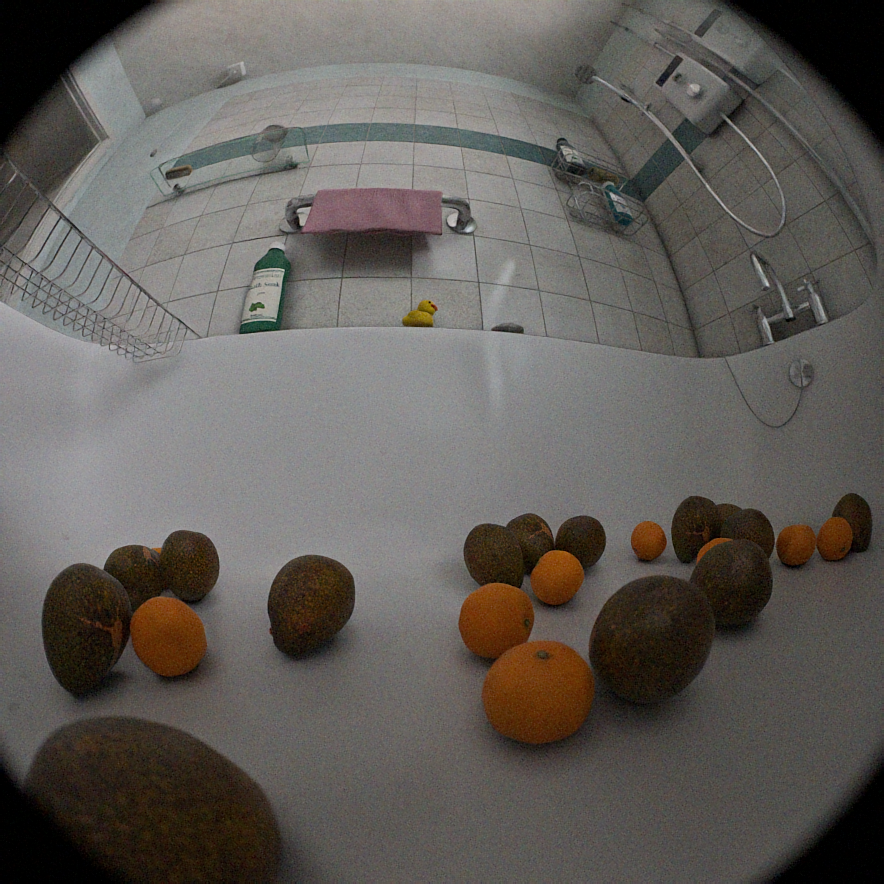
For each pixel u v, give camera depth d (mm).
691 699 105
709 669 124
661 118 498
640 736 94
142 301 484
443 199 541
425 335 526
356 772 92
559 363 562
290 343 483
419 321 528
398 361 510
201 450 426
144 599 199
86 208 421
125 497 355
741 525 244
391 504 468
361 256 584
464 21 451
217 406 443
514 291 635
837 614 90
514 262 643
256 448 449
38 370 208
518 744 110
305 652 192
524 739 101
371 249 589
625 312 690
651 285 726
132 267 477
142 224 483
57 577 86
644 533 376
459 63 731
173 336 499
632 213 761
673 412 586
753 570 140
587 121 833
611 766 81
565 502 513
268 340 477
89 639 83
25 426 187
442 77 733
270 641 212
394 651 216
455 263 618
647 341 694
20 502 162
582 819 56
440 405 512
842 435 262
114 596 117
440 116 676
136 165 473
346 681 171
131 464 374
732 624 149
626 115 639
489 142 690
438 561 442
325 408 480
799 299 355
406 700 154
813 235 241
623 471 546
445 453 499
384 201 503
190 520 396
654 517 523
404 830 60
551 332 640
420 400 507
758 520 229
